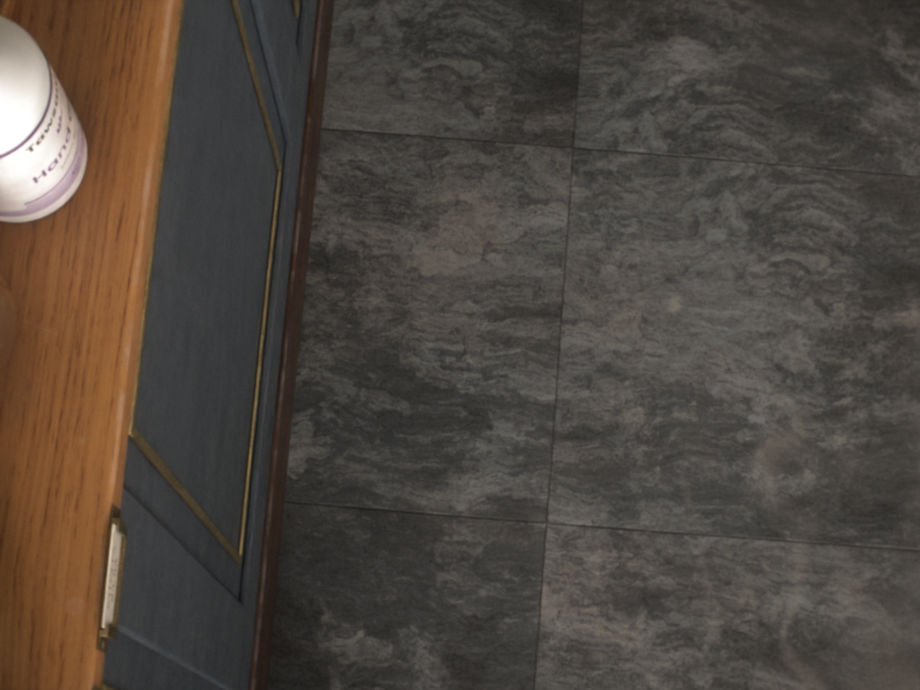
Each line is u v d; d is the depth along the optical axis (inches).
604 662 83.83
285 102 76.12
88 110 43.55
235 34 63.42
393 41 89.79
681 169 88.44
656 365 86.55
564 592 84.47
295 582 84.62
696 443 85.81
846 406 86.12
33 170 40.24
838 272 87.40
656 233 87.81
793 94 89.18
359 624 84.23
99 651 41.32
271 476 80.62
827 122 88.89
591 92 89.23
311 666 83.85
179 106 53.87
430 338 86.85
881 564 84.64
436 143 88.75
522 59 89.58
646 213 88.01
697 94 89.19
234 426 71.08
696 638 84.02
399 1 90.20
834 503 85.22
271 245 77.26
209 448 65.06
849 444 85.76
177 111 53.61
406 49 89.70
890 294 87.18
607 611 84.29
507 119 88.97
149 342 52.16
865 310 87.03
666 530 85.01
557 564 84.73
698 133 88.80
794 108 89.03
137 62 43.78
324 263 87.59
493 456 85.74
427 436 85.94
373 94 89.25
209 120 59.47
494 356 86.67
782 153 88.58
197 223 58.79
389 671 83.80
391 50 89.70
